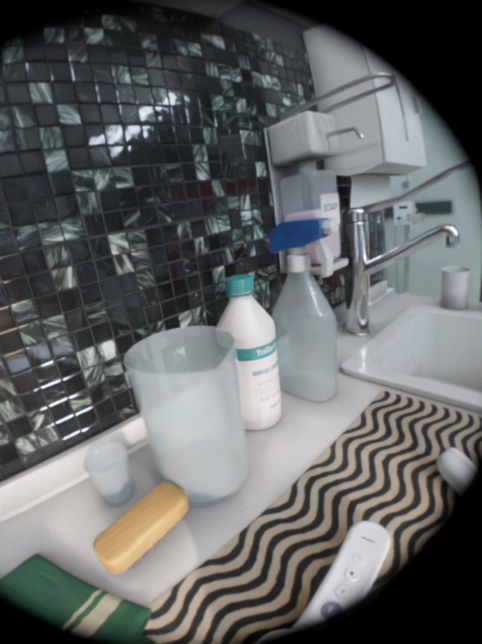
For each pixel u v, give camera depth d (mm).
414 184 2470
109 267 346
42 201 294
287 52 458
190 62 361
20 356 305
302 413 390
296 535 233
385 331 542
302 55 482
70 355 337
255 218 469
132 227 354
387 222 2808
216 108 394
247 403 362
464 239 2258
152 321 391
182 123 369
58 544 262
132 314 372
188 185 390
